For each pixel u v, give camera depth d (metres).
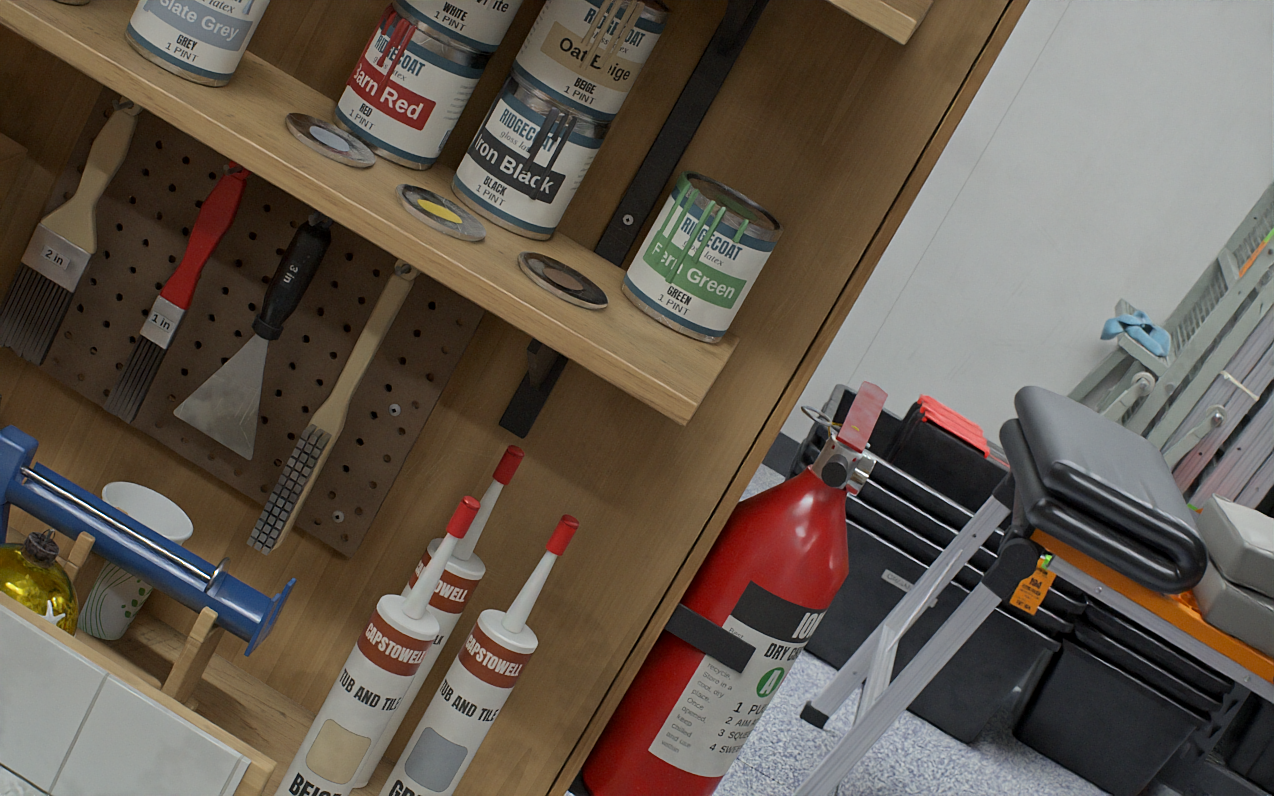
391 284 1.948
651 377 1.755
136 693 1.715
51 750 1.735
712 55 1.926
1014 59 6.350
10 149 1.990
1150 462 4.730
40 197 2.055
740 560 2.039
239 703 2.059
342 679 1.849
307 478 1.985
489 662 1.897
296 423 2.034
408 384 2.011
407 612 1.836
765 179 1.953
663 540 2.031
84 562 1.909
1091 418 4.806
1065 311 6.472
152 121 1.998
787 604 2.037
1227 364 5.881
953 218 6.467
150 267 2.025
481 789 2.106
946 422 5.644
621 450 2.020
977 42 1.902
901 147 1.930
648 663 2.097
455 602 1.979
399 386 2.013
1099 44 6.305
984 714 5.567
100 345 2.048
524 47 1.884
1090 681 5.710
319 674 2.107
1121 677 5.672
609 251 1.973
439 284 1.989
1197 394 5.889
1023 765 5.670
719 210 1.859
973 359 6.540
